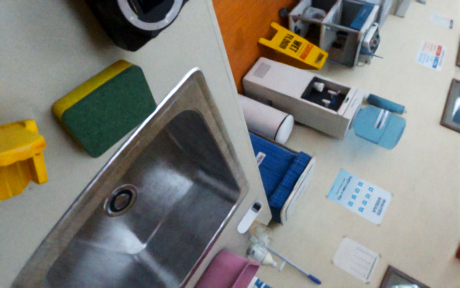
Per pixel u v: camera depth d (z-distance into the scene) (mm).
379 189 1843
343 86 1927
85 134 234
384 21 2511
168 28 298
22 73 190
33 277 273
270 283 1691
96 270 484
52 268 373
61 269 391
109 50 249
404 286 1486
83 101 219
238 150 627
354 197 1857
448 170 1785
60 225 281
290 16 2202
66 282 371
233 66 2039
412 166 1869
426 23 2587
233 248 1004
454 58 2277
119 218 619
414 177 1825
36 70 199
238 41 1945
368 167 1947
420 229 1640
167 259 737
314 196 1927
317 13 2328
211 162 670
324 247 1733
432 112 2051
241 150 642
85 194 296
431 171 1815
